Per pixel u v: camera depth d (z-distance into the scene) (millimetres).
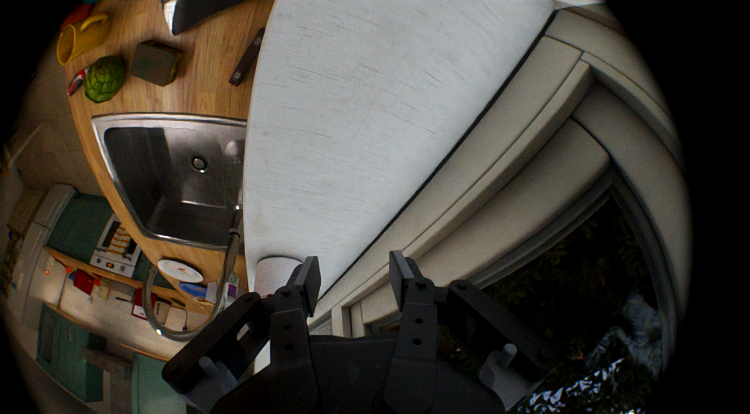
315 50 104
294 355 51
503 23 64
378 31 92
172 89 220
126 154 336
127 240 1099
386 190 228
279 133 159
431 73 117
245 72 223
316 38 96
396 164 197
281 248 319
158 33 120
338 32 93
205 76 224
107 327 1025
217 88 249
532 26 53
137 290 1067
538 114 89
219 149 518
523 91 96
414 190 230
